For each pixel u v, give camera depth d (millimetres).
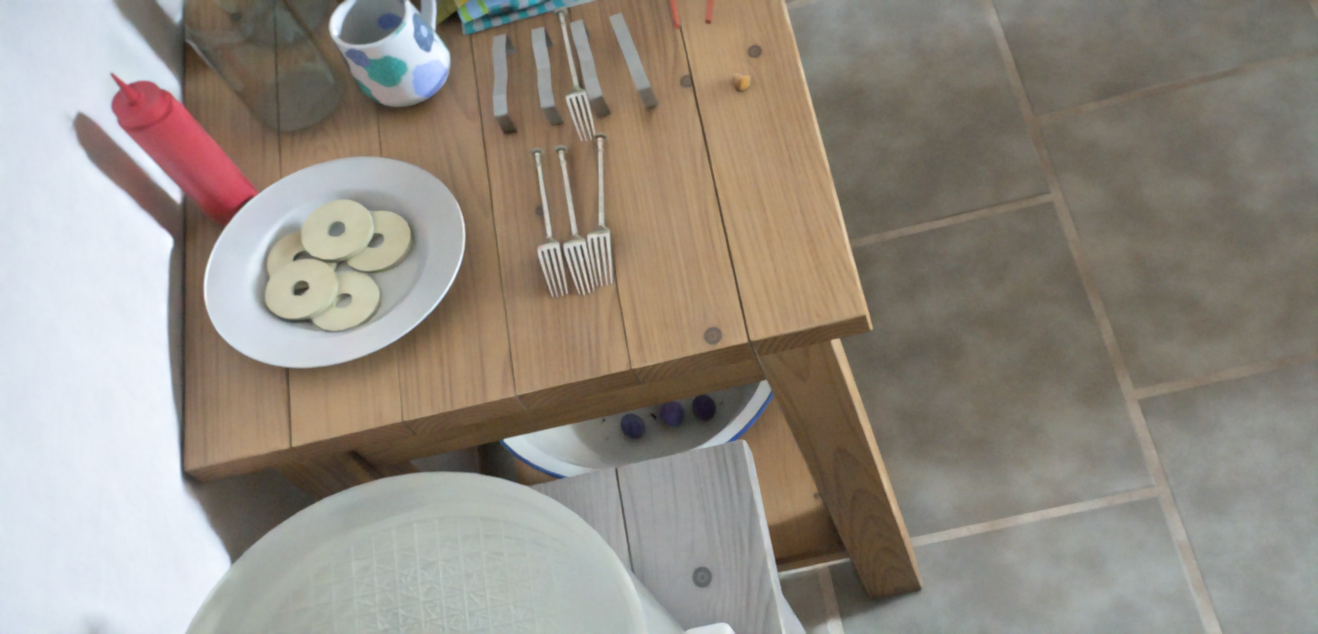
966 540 1994
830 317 1257
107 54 1408
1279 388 2001
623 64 1434
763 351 1281
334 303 1362
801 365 1382
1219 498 1949
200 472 1328
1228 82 2239
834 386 1428
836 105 2372
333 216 1391
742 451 1330
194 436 1337
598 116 1409
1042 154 2251
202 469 1324
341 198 1410
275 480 1514
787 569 1889
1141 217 2165
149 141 1318
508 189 1393
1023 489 2010
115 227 1333
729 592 1271
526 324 1318
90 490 1179
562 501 1344
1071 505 1987
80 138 1315
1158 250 2134
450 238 1350
